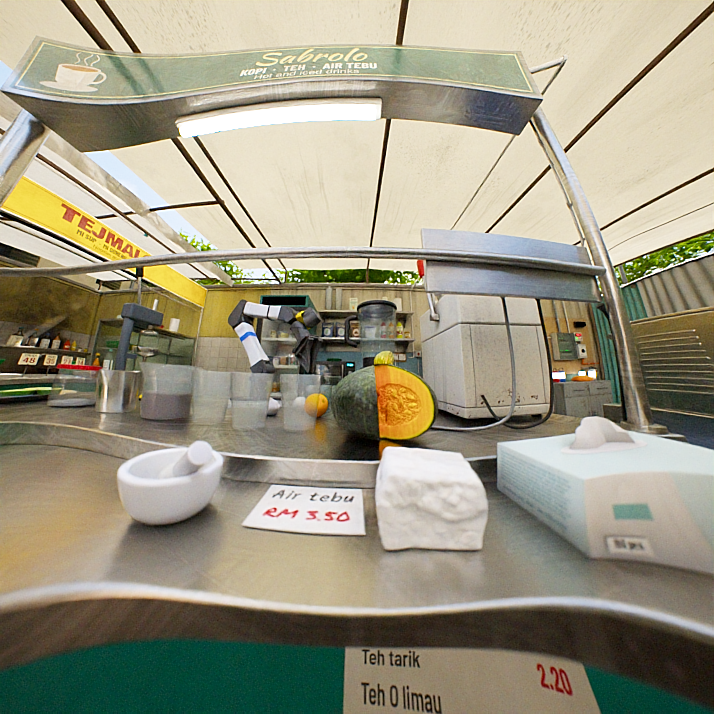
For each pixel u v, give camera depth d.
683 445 0.166
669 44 0.687
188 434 0.317
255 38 0.650
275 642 0.088
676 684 0.085
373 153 1.244
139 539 0.124
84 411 0.355
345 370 2.194
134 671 0.219
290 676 0.214
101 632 0.089
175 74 0.451
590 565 0.107
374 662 0.216
